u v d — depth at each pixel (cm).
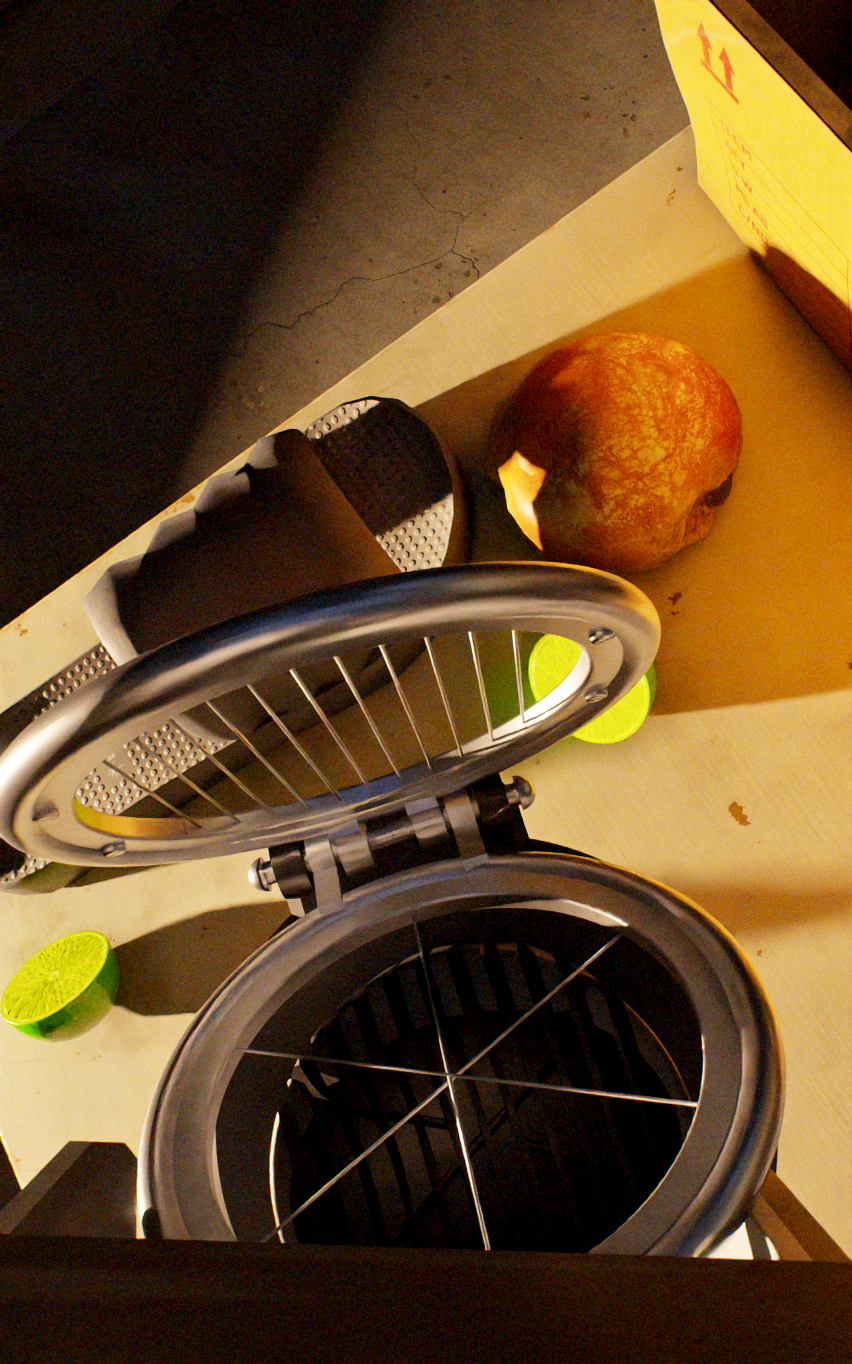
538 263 59.4
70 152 171.9
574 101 149.6
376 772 56.1
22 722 59.2
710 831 51.2
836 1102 47.6
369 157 156.8
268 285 157.1
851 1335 9.5
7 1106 58.0
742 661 52.3
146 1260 10.2
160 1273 10.1
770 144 45.4
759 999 16.9
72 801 15.7
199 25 170.0
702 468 50.7
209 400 155.9
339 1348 9.1
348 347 151.5
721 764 51.7
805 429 53.7
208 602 51.5
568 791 53.3
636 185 58.8
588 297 58.2
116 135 170.1
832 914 49.1
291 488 53.0
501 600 13.5
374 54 160.1
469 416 58.7
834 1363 9.1
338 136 158.9
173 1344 9.1
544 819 53.4
